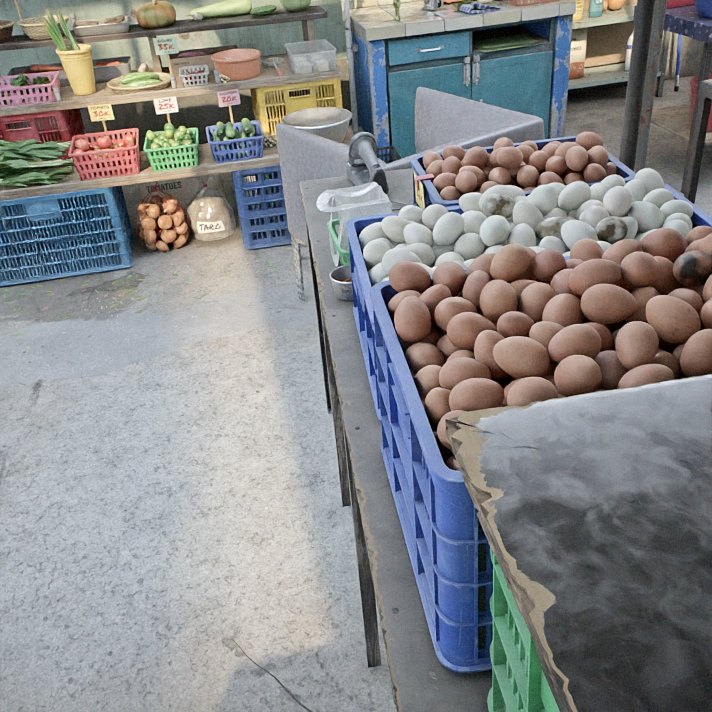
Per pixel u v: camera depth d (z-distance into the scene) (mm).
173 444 2565
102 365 3009
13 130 3731
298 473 2397
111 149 3492
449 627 849
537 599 533
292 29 5059
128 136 3642
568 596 533
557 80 4325
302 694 1772
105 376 2944
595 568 552
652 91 3754
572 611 523
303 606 1973
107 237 4024
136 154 3536
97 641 1938
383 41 4040
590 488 618
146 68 4107
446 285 1022
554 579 546
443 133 3037
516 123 2743
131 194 4579
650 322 861
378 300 1037
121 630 1959
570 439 670
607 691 474
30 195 3470
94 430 2664
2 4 4693
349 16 4223
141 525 2261
